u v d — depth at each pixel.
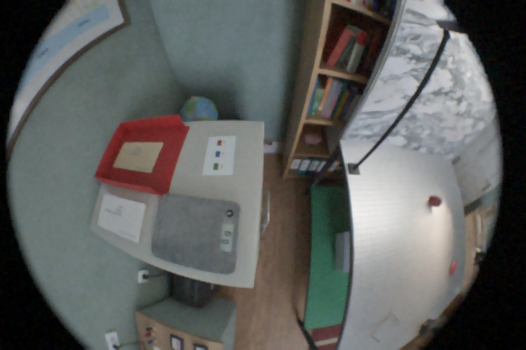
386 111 0.492
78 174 0.294
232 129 0.469
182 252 0.285
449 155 0.562
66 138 0.229
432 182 0.536
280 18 0.538
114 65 0.371
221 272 0.266
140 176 0.398
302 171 1.333
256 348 0.686
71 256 0.187
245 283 0.268
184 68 0.830
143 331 0.311
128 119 0.548
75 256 0.206
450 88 0.207
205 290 0.715
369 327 0.252
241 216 0.343
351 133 0.667
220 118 1.164
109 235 0.304
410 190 0.538
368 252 0.439
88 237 0.300
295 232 1.251
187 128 0.479
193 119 0.792
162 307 0.545
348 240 0.849
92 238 0.320
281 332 0.779
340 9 0.397
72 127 0.250
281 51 0.720
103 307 0.215
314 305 0.751
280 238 1.234
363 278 0.389
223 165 0.407
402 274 0.346
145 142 0.462
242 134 0.458
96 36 0.201
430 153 0.632
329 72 0.509
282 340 0.727
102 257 0.342
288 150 1.196
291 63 0.784
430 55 0.177
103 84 0.350
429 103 0.347
